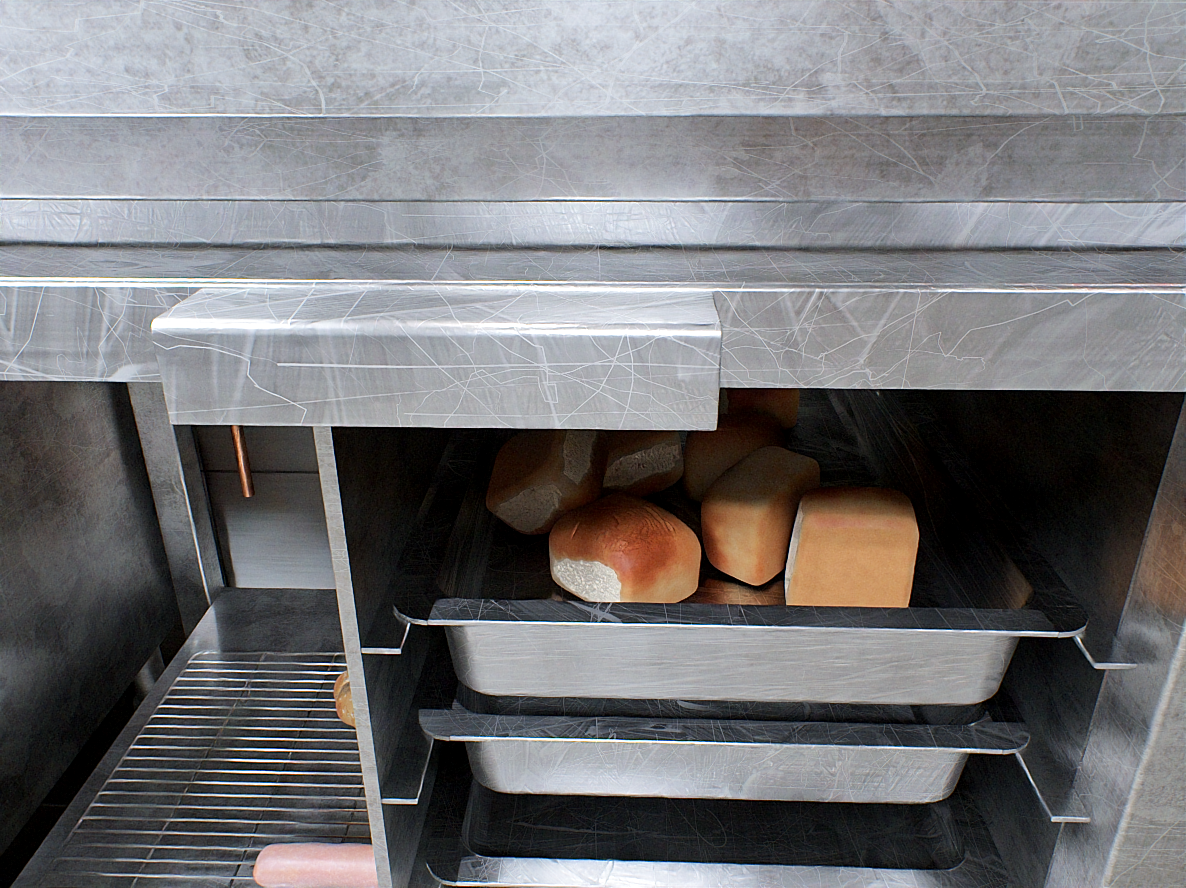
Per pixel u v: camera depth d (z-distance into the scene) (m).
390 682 0.460
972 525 0.515
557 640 0.443
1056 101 0.232
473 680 0.461
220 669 0.959
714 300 0.205
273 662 0.941
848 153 0.281
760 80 0.232
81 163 0.291
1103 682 0.423
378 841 0.455
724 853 0.539
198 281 0.217
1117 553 0.411
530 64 0.232
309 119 0.283
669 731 0.480
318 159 0.288
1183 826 0.405
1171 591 0.371
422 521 0.508
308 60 0.234
